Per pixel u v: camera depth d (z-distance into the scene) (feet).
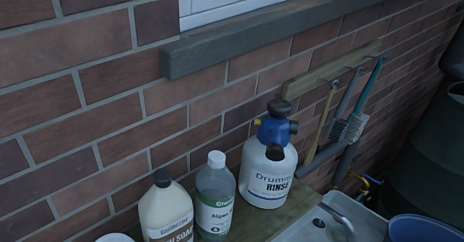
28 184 1.394
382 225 3.333
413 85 4.327
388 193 5.038
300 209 1.962
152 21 1.335
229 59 1.599
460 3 3.669
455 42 3.847
